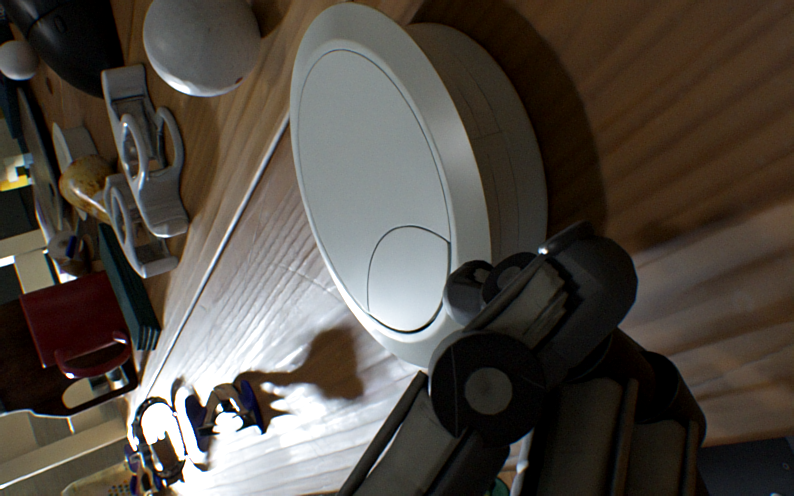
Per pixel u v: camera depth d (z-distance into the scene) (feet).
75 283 2.567
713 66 0.414
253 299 1.308
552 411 0.328
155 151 1.551
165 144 1.520
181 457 2.528
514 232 0.548
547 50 0.520
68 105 2.476
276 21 0.889
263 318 1.290
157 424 2.940
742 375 0.459
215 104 1.174
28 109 3.126
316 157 0.683
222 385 1.629
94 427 4.178
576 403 0.329
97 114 2.071
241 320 1.417
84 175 1.987
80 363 2.899
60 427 8.650
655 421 0.368
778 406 0.444
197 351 1.856
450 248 0.537
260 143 1.055
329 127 0.641
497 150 0.532
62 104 2.607
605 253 0.301
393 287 0.627
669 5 0.427
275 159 1.022
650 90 0.455
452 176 0.506
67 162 2.215
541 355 0.296
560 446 0.320
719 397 0.480
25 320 2.800
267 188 1.082
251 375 1.474
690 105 0.434
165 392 2.512
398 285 0.618
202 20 0.850
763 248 0.421
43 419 8.613
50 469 8.474
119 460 8.764
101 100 1.961
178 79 0.884
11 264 7.466
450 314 0.451
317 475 1.291
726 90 0.412
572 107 0.515
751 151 0.410
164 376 2.428
